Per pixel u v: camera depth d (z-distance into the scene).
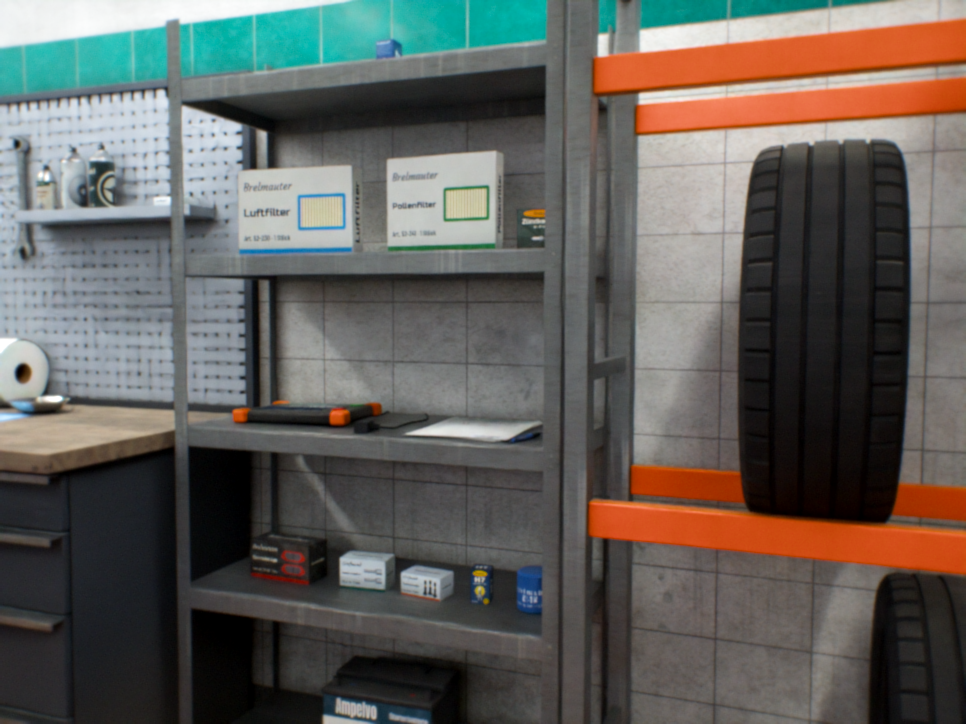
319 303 2.270
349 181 1.935
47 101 2.548
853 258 1.211
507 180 2.068
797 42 1.324
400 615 1.812
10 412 2.361
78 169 2.418
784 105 1.671
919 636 1.345
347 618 1.840
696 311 1.929
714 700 1.965
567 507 1.485
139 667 1.986
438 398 2.165
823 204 1.261
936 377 1.768
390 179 1.908
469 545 2.157
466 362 2.132
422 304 2.165
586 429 1.466
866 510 1.325
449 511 2.172
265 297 2.328
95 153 2.385
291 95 2.007
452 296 2.135
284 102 2.077
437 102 2.069
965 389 1.751
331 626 1.855
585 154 1.439
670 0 1.911
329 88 1.940
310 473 2.310
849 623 1.854
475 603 1.882
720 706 1.961
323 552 2.059
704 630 1.963
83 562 1.825
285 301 2.307
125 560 1.936
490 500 2.131
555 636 1.673
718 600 1.949
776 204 1.296
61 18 2.529
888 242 1.206
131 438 1.916
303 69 1.802
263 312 2.333
